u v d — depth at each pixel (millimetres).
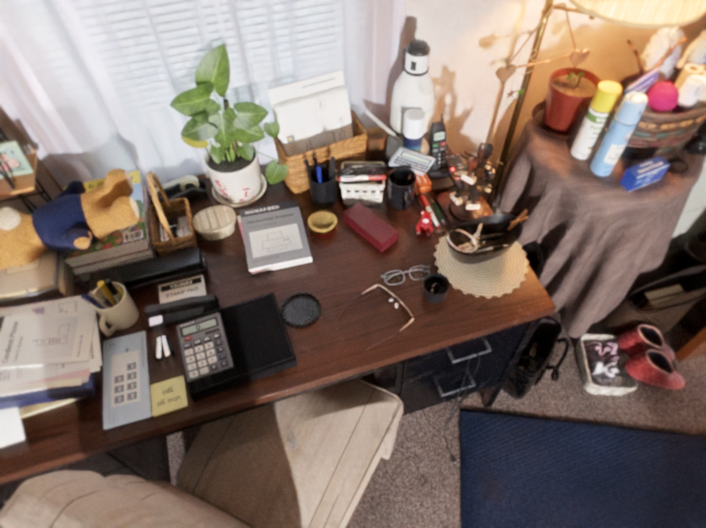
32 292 1181
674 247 1990
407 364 1287
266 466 1245
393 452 1749
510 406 1842
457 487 1677
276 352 1143
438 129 1411
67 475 829
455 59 1565
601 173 1468
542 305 1248
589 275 1774
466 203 1356
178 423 1084
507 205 1756
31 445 1058
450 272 1310
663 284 1892
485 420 1804
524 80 1475
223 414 1121
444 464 1722
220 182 1384
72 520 740
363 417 1342
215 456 1277
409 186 1373
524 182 1674
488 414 1817
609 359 1906
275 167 1348
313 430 1289
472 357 1395
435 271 1316
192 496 1152
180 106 1229
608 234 1589
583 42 1673
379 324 1222
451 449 1752
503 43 1575
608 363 1894
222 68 1191
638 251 1649
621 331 1914
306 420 1303
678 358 1921
